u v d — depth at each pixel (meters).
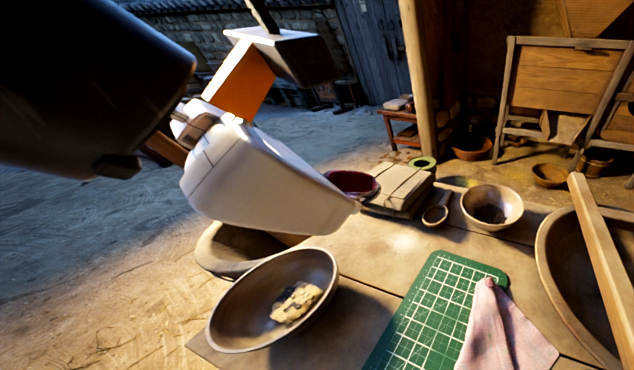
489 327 0.290
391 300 0.328
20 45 0.062
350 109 3.270
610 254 0.255
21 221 1.162
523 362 0.266
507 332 0.294
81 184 1.474
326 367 0.257
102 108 0.078
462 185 1.611
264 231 0.596
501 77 2.023
